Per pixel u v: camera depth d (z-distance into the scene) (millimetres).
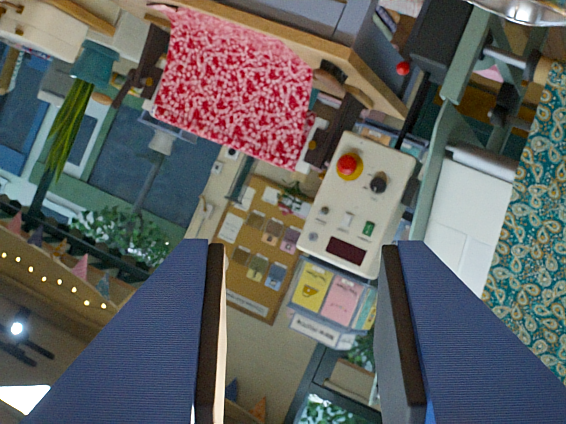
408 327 111
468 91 6234
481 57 2126
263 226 6531
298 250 6437
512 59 2094
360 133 4120
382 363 123
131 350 104
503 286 2266
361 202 2145
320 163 2468
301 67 2473
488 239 2235
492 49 2110
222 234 6612
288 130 2556
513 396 99
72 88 3043
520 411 97
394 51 2495
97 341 105
